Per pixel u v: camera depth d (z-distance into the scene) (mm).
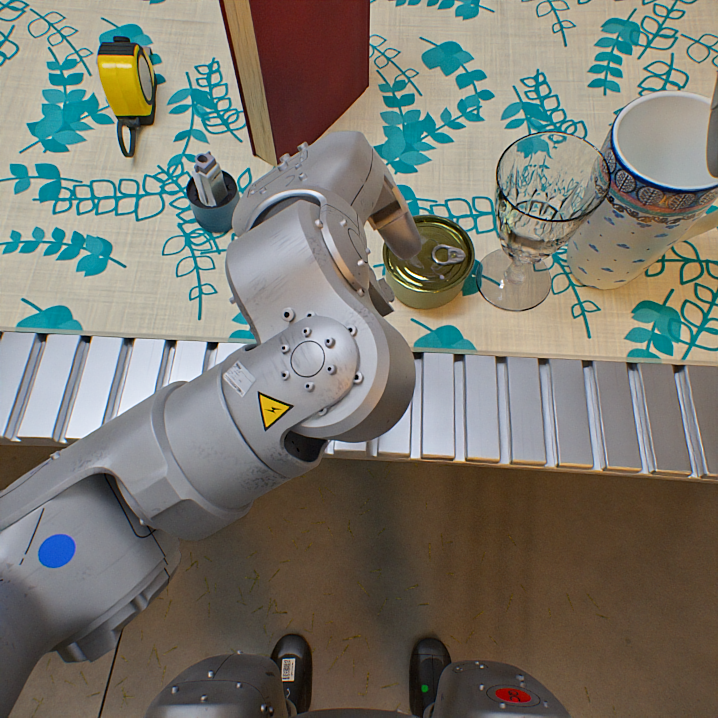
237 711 493
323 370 243
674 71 710
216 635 1158
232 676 541
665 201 466
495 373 566
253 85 578
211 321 587
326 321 251
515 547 1218
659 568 1205
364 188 334
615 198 488
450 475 1274
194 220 634
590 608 1176
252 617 1169
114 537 275
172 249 620
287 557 1210
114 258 615
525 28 740
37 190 648
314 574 1198
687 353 572
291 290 260
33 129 679
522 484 1267
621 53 722
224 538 1225
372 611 1172
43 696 1126
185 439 260
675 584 1195
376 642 1151
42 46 727
